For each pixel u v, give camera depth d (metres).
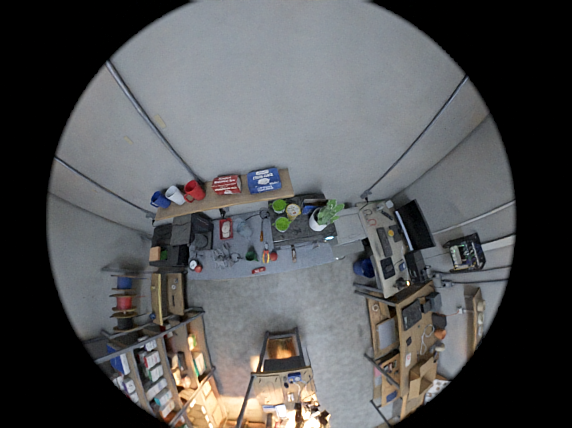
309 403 0.434
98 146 0.193
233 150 0.496
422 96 0.234
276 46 0.170
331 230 0.775
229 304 1.529
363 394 0.764
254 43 0.156
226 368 1.092
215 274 0.907
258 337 1.341
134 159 0.347
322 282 1.652
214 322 1.404
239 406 0.757
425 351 0.467
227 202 0.583
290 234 0.769
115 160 0.294
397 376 0.704
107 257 0.578
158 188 0.571
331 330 1.357
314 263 0.942
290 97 0.323
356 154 0.614
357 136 0.495
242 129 0.412
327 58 0.201
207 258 0.960
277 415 0.375
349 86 0.280
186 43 0.105
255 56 0.190
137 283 0.849
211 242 0.984
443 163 0.605
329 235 0.764
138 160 0.362
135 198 0.568
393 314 1.091
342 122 0.425
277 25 0.116
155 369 0.416
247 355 1.214
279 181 0.563
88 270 0.358
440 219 0.733
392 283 0.961
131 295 0.614
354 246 1.170
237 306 1.522
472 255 0.341
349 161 0.668
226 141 0.445
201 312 1.398
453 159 0.497
